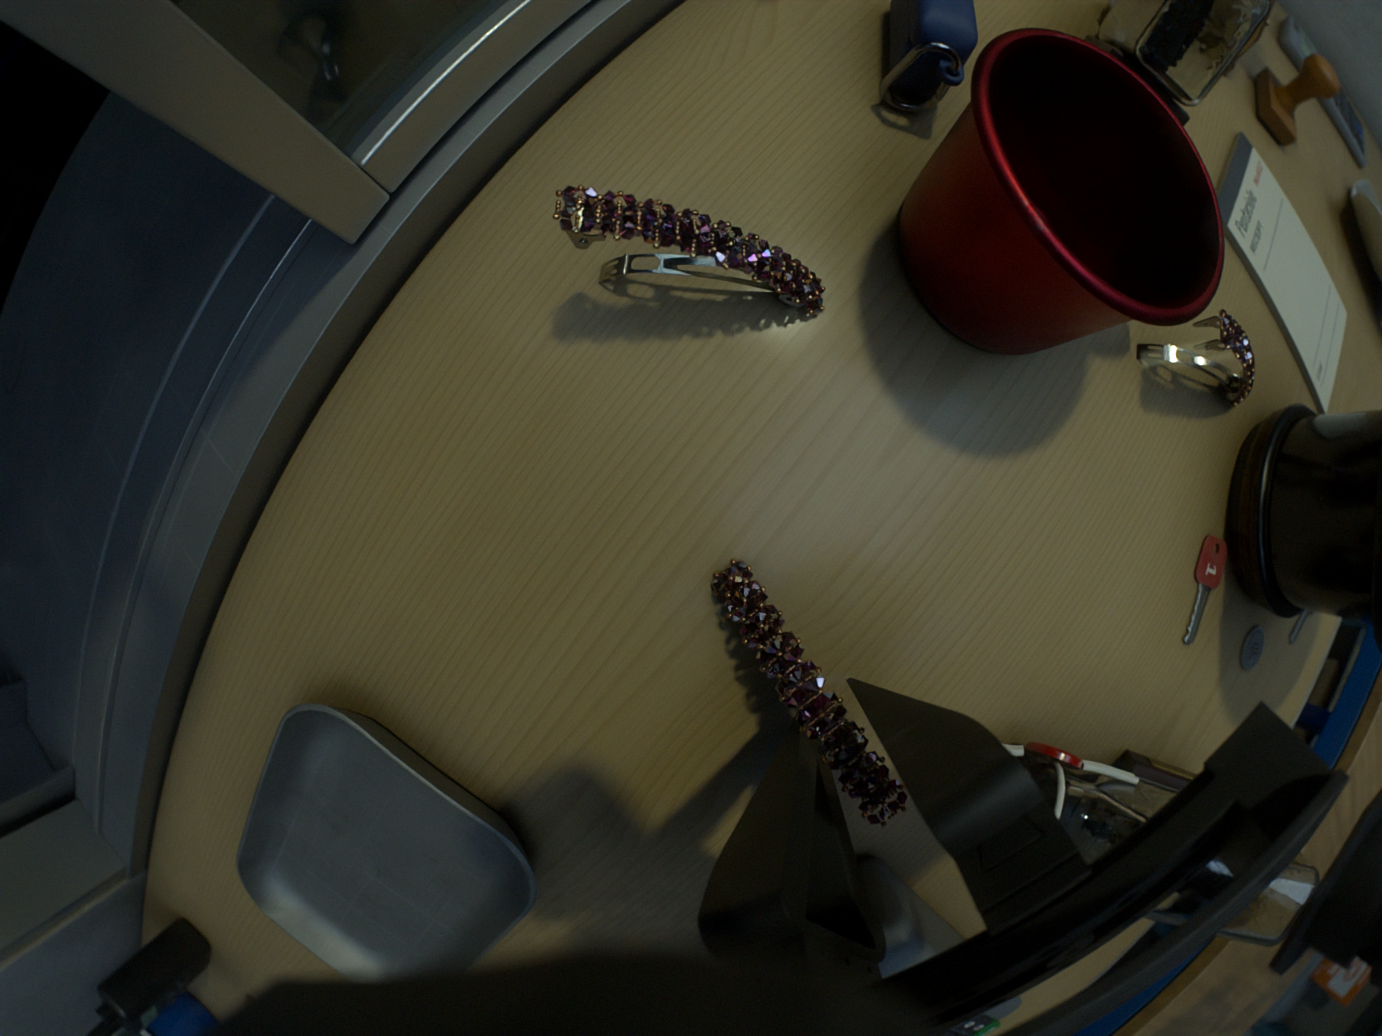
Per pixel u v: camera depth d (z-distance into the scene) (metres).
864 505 0.175
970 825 0.072
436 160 0.159
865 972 0.081
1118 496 0.172
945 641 0.175
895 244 0.175
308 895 0.181
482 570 0.179
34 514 0.169
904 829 0.175
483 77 0.147
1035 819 0.068
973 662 0.174
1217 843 0.050
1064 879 0.056
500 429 0.179
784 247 0.176
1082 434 0.173
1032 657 0.173
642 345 0.177
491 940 0.159
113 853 0.166
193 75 0.064
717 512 0.177
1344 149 0.159
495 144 0.169
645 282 0.177
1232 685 0.169
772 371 0.176
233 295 0.162
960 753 0.085
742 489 0.176
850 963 0.080
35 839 0.111
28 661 0.171
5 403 0.171
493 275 0.179
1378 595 0.076
